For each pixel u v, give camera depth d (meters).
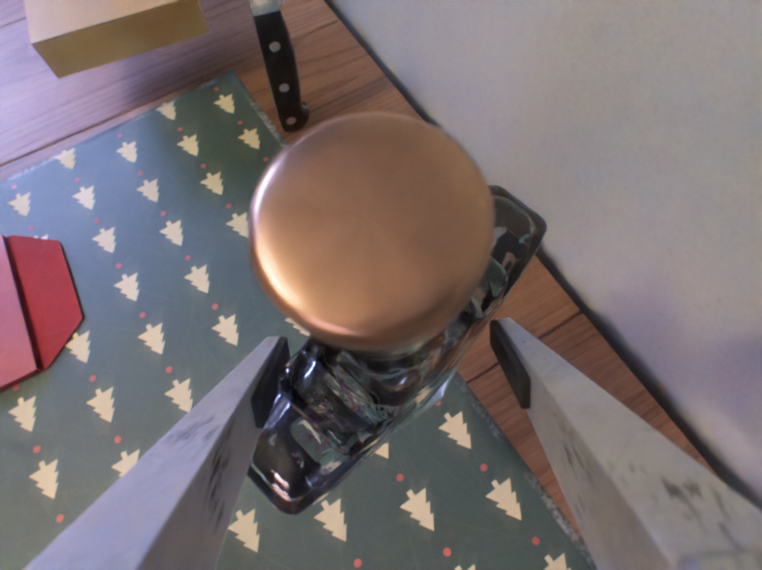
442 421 0.293
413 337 0.052
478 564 0.262
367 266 0.052
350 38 0.434
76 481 0.286
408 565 0.263
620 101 0.234
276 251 0.053
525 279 0.331
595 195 0.283
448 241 0.052
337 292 0.051
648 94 0.218
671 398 0.314
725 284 0.232
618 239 0.284
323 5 0.454
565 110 0.270
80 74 0.427
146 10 0.336
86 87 0.420
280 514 0.275
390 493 0.278
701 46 0.187
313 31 0.441
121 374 0.312
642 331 0.307
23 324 0.322
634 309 0.303
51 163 0.386
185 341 0.320
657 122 0.221
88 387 0.309
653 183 0.240
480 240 0.052
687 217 0.232
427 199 0.054
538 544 0.265
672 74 0.203
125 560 0.058
